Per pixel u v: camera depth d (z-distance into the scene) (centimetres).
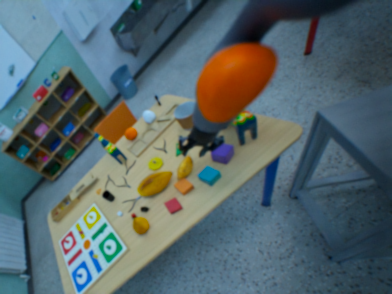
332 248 76.3
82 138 273.4
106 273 76.3
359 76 105.0
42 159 265.5
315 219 81.5
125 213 84.6
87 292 77.9
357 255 66.2
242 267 98.9
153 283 123.8
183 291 110.9
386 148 43.5
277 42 148.9
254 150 62.0
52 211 118.7
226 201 118.7
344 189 88.6
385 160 42.8
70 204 109.4
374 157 44.1
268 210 103.1
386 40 104.8
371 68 103.3
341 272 78.1
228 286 99.0
